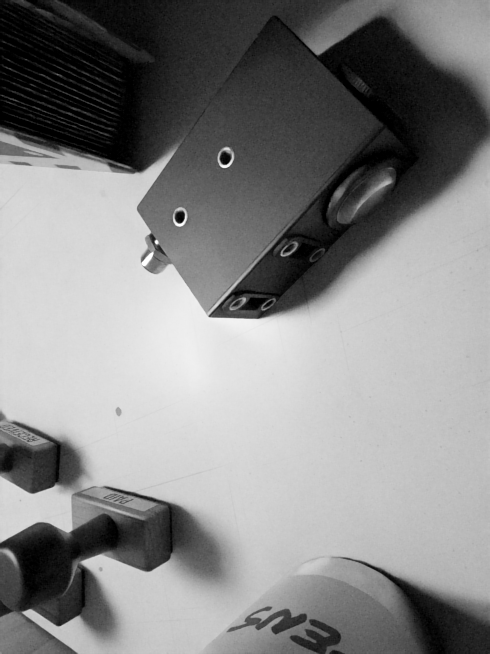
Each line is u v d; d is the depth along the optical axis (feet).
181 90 0.715
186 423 0.739
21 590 0.606
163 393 0.763
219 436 0.704
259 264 0.532
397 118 0.476
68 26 0.647
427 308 0.533
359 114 0.458
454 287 0.517
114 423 0.831
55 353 0.916
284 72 0.501
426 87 0.523
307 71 0.486
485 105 0.492
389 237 0.553
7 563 0.620
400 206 0.545
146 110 0.756
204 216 0.568
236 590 0.700
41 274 0.930
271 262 0.543
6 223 0.990
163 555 0.739
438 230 0.523
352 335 0.584
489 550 0.510
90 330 0.856
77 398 0.885
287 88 0.500
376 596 0.531
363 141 0.458
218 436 0.706
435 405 0.534
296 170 0.498
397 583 0.567
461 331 0.515
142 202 0.623
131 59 0.746
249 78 0.525
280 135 0.507
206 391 0.714
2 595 0.631
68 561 0.645
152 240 0.654
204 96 0.691
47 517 0.956
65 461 0.914
